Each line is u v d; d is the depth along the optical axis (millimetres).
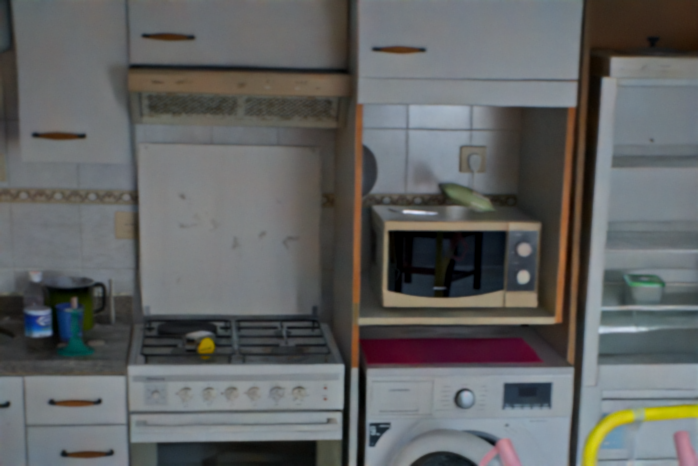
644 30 4558
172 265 4512
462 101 3944
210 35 4053
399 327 4602
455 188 4262
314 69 4228
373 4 3845
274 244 4539
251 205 4503
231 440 4142
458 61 3914
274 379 4118
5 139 4395
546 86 3963
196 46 4056
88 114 4067
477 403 4158
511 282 4204
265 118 4125
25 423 4062
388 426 4145
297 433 4162
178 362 4151
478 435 4197
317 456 4194
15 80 4354
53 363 3980
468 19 3888
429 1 3862
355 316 4087
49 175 4439
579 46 3946
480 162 4592
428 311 4202
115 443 4095
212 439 4133
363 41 3867
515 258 4186
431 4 3865
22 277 4511
